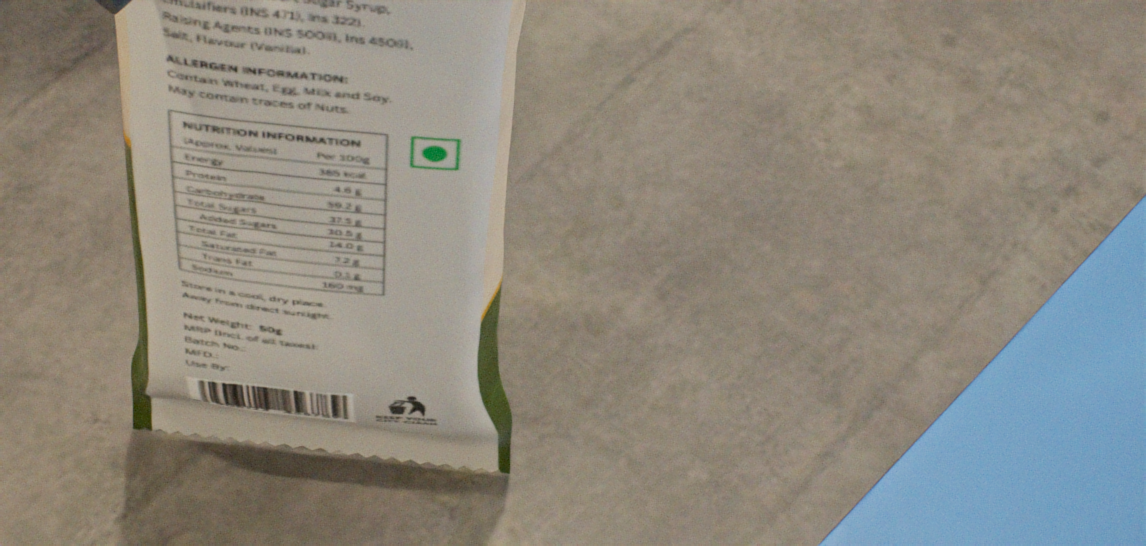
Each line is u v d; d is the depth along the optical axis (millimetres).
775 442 616
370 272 532
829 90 676
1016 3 697
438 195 514
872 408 623
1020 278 646
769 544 600
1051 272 648
